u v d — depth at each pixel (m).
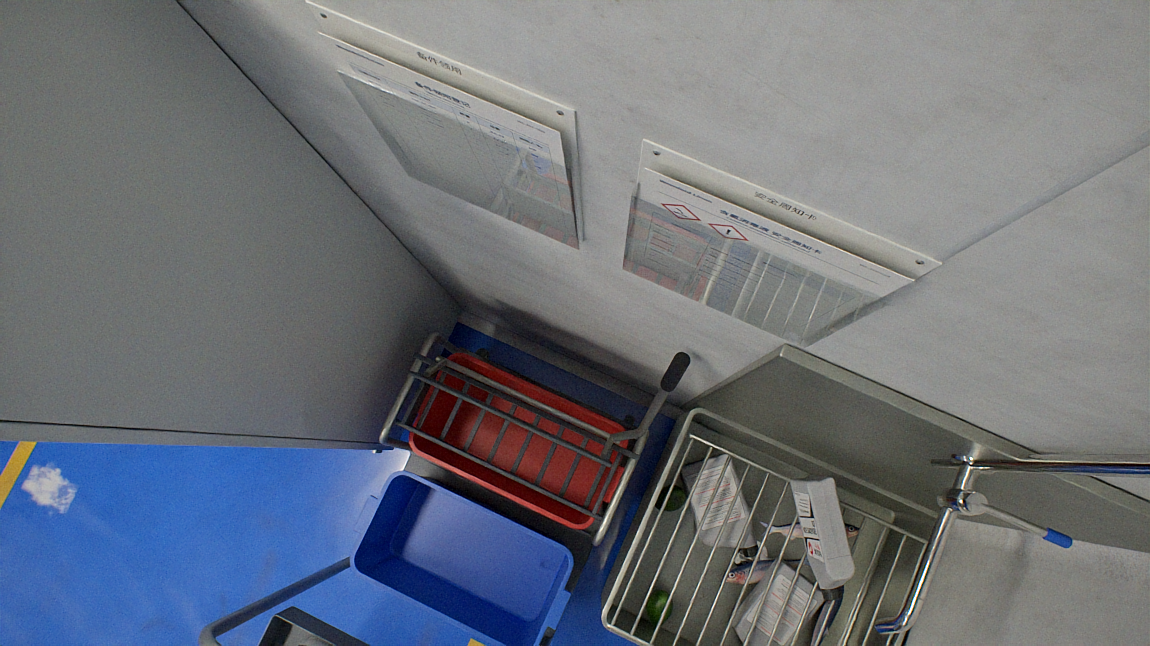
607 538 2.020
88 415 0.787
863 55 0.332
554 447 1.613
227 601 2.027
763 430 1.568
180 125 0.735
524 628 1.787
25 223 0.613
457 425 1.939
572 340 1.701
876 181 0.432
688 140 0.489
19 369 0.672
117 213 0.705
